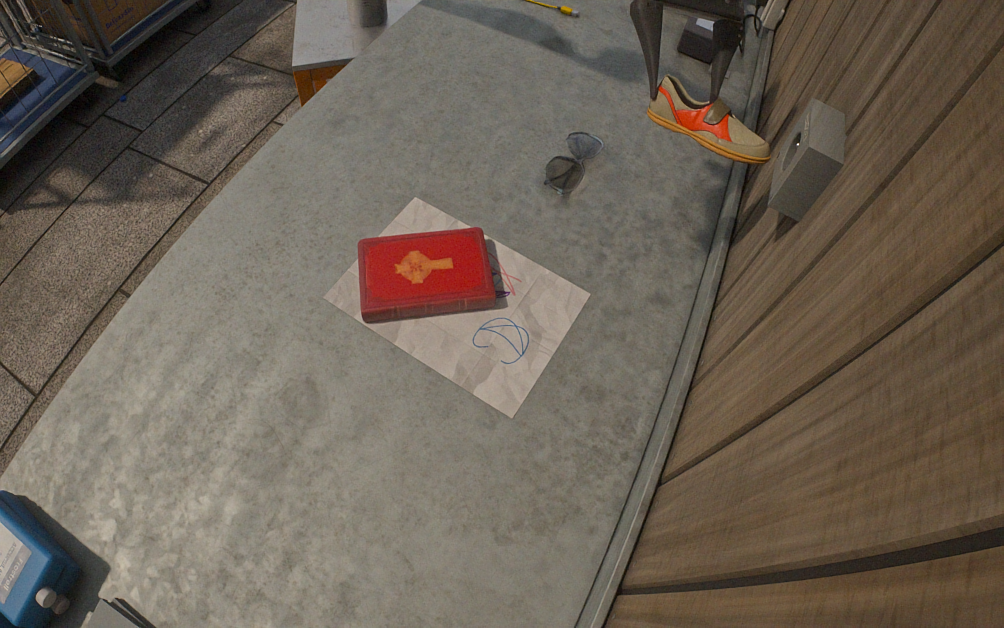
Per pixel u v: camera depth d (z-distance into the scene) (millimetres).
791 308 406
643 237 797
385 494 596
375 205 788
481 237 738
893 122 321
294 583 539
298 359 665
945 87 256
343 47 1076
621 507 608
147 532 544
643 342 713
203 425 613
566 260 766
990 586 120
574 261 766
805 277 400
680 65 1027
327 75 1085
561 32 1044
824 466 257
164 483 574
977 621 118
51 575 461
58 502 544
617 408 667
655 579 432
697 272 775
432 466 616
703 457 480
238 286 707
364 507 587
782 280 455
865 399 244
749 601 264
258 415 626
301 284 716
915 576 155
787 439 317
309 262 733
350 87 914
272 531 563
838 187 394
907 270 247
